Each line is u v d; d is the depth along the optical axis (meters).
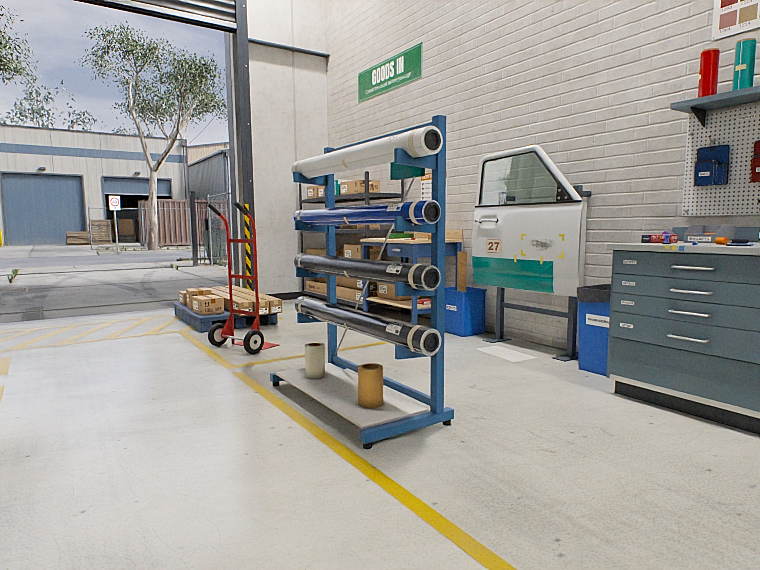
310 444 2.342
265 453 2.253
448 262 5.174
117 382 3.310
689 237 2.923
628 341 2.863
